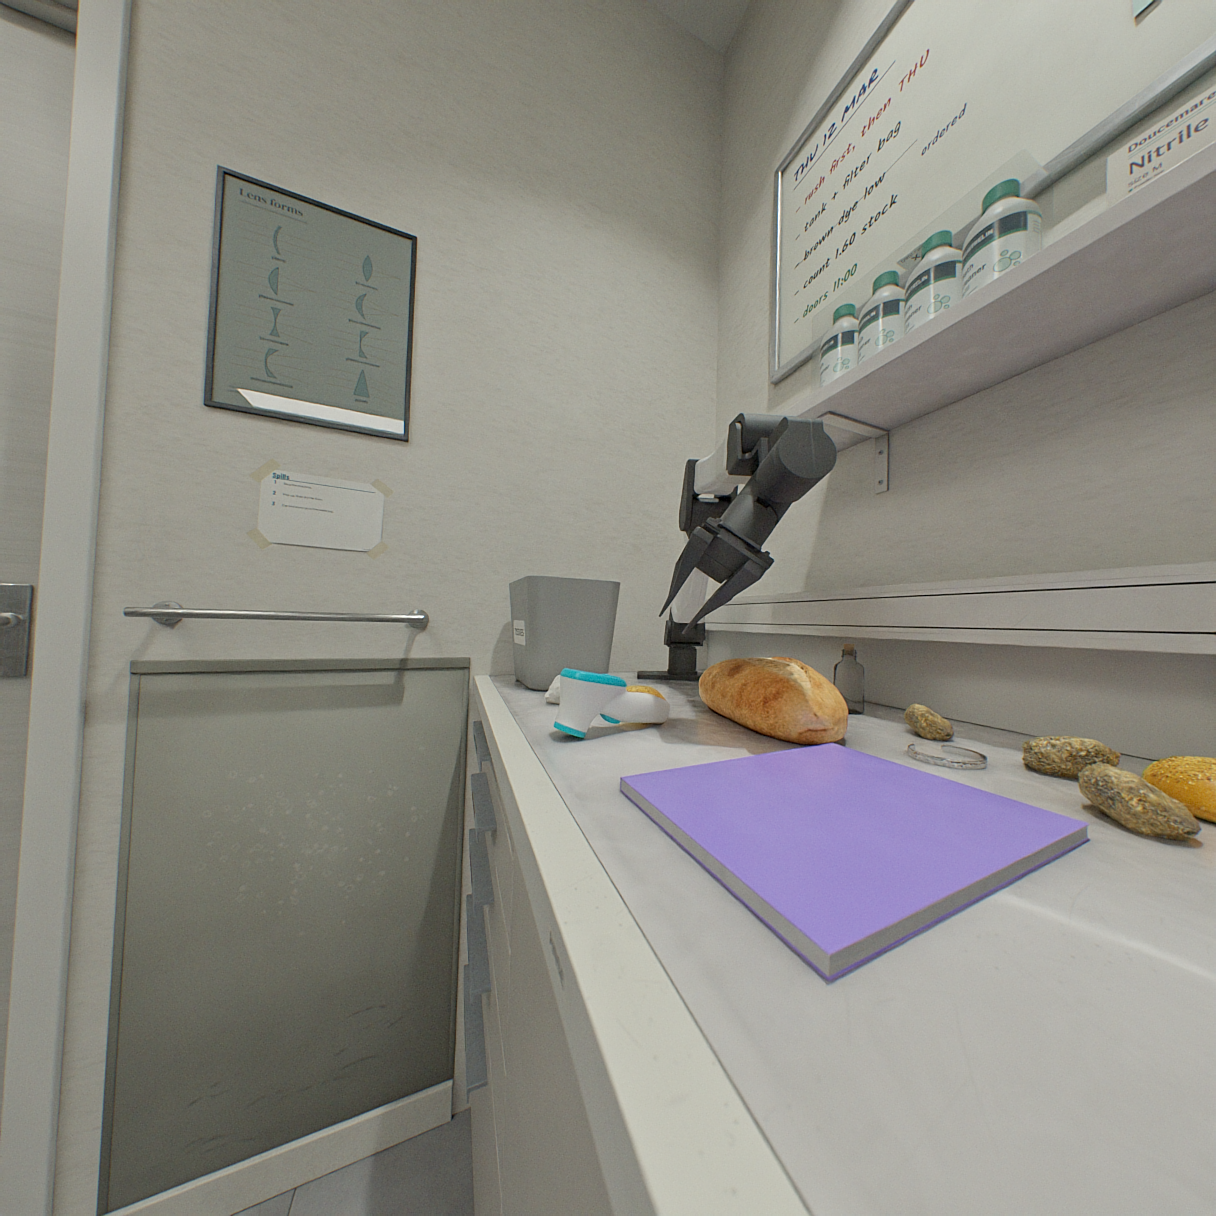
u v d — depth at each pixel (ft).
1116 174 1.117
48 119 2.170
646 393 3.374
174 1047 2.168
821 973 0.460
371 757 2.547
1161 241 1.088
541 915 0.620
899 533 2.097
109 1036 2.070
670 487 3.452
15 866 2.084
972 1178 0.293
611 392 3.248
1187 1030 0.407
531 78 3.027
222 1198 2.212
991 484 1.743
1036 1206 0.279
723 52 3.727
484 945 1.952
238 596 2.308
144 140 2.180
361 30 2.592
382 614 2.394
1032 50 1.645
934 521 1.946
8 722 2.082
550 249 3.065
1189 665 1.234
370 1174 2.407
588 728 1.494
